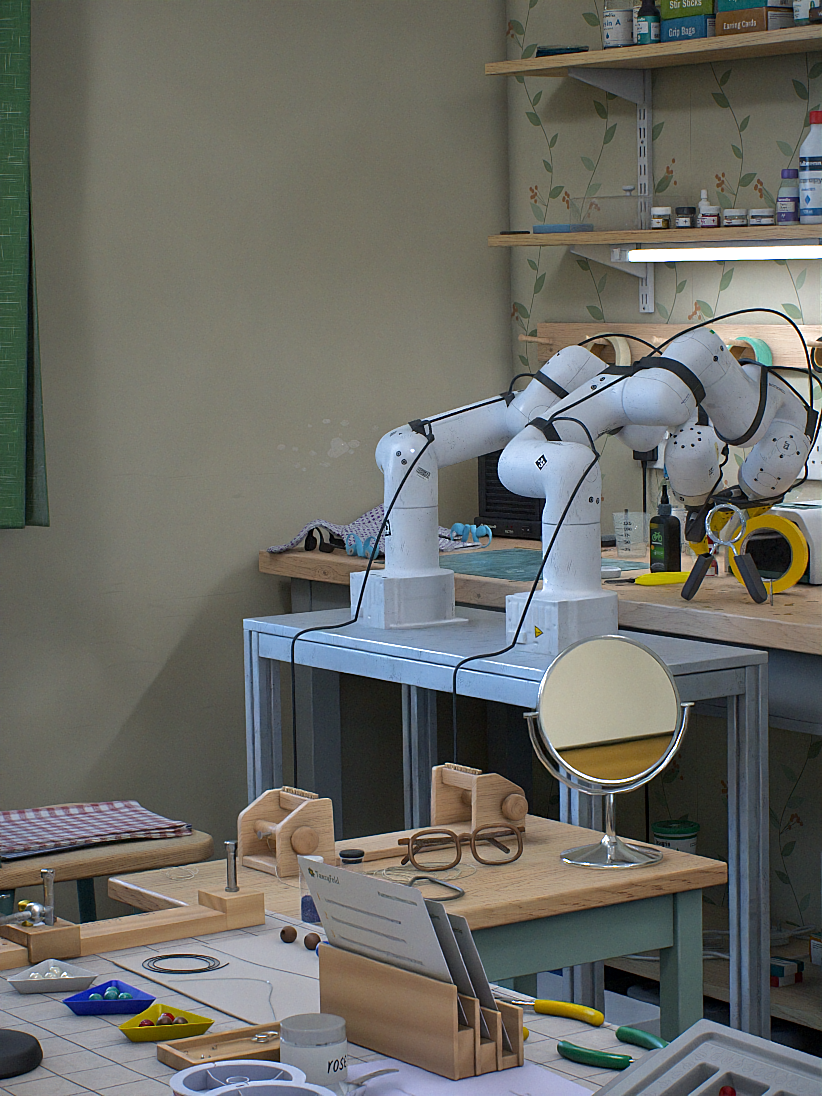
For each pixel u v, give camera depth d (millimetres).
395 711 5202
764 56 4665
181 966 2195
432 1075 1892
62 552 4784
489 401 4237
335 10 5018
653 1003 4416
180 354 4887
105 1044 1988
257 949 2245
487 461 5096
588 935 2725
